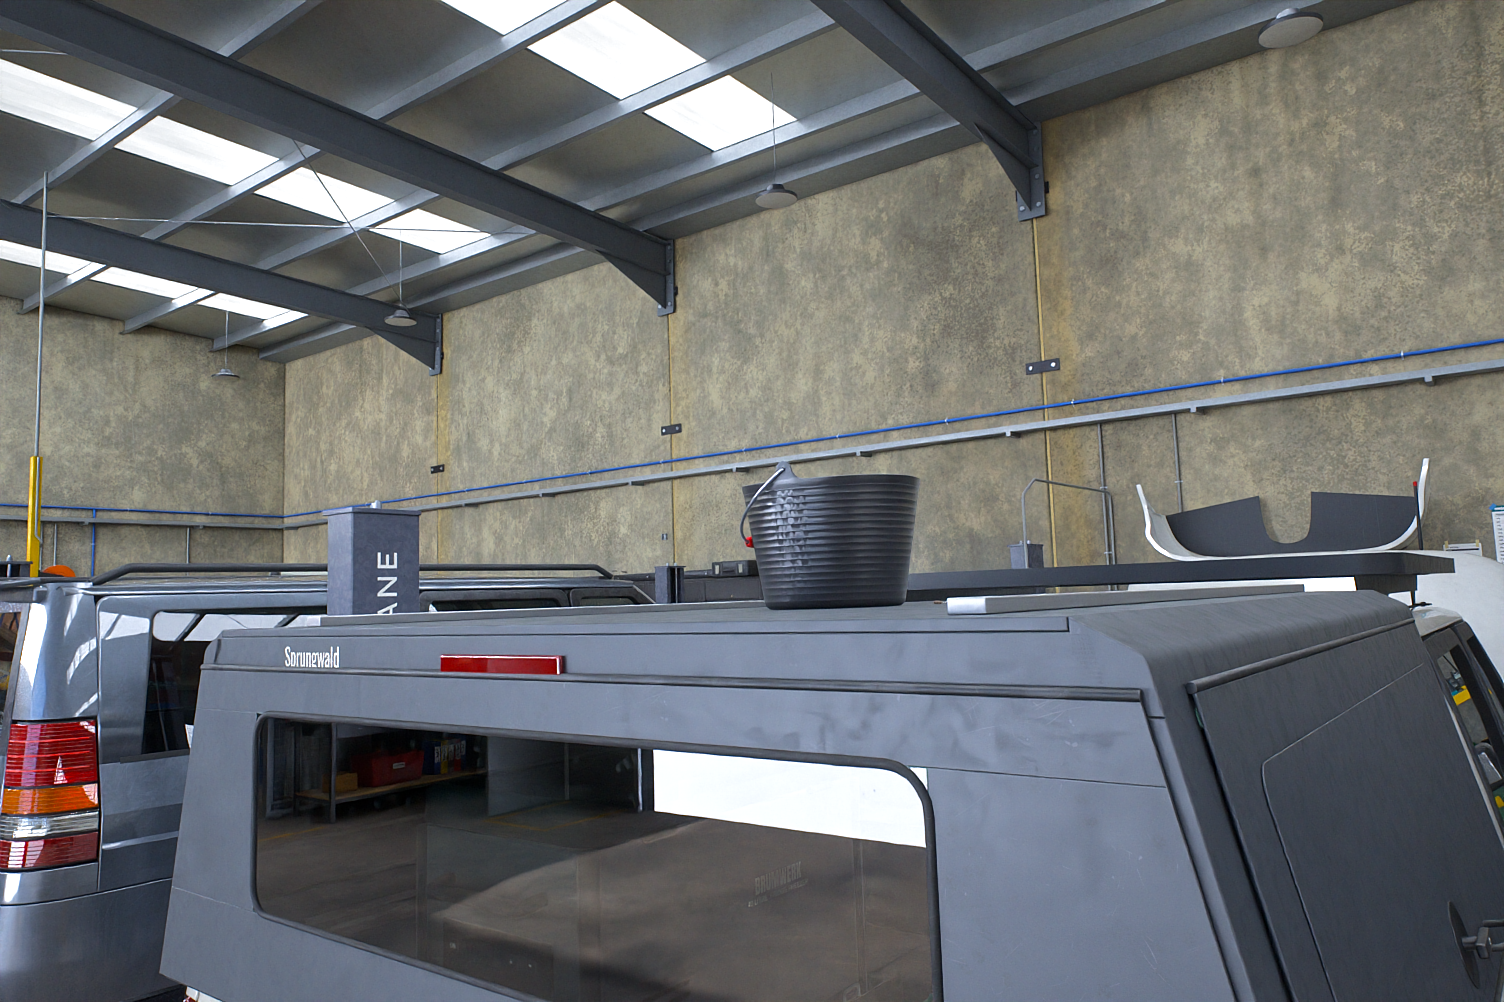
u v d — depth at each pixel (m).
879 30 6.903
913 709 0.872
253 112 7.923
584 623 1.139
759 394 10.764
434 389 14.274
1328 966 0.826
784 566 1.801
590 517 12.217
